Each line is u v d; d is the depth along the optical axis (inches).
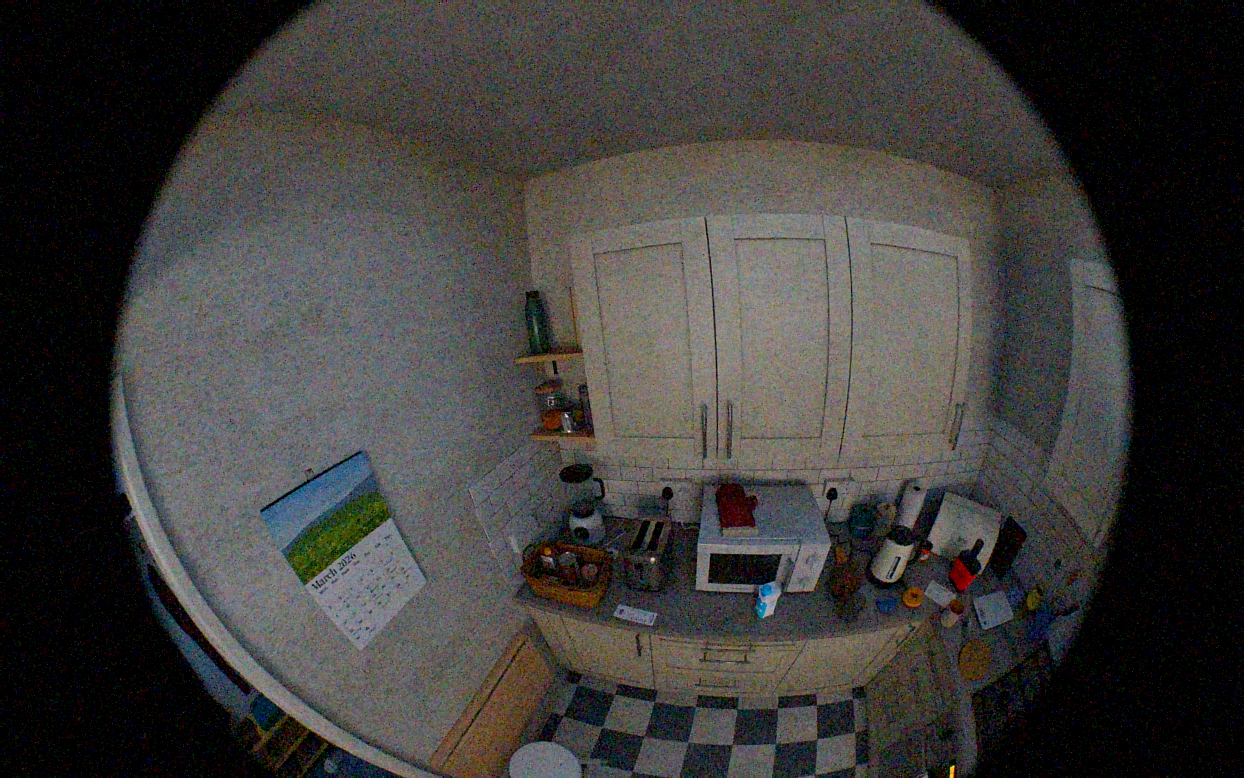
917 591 26.42
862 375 28.76
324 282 17.38
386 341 24.81
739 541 36.55
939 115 10.83
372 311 22.87
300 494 15.41
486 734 25.25
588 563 47.25
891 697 22.74
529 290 49.15
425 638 24.87
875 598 30.12
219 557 6.60
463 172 31.09
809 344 30.04
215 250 6.19
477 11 7.42
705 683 41.54
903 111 14.31
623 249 32.25
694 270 30.90
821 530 34.73
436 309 30.88
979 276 25.88
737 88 20.74
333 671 12.65
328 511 17.78
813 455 33.39
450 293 32.73
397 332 26.02
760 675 36.71
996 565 20.47
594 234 32.44
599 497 52.52
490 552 38.61
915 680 19.58
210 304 7.10
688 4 9.04
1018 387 23.70
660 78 20.11
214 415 8.41
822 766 21.29
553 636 46.68
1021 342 21.81
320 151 12.27
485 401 39.70
